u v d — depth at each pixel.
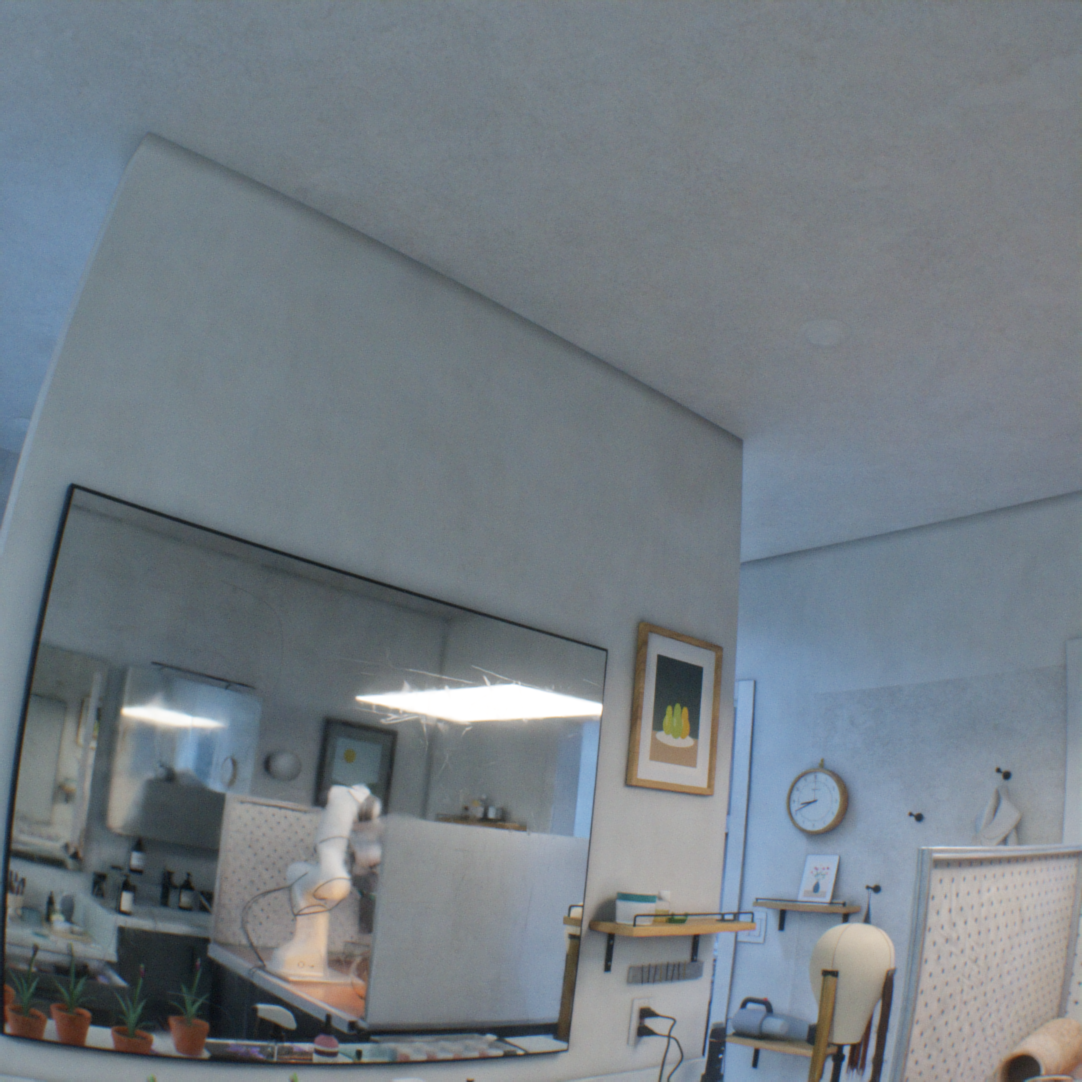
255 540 1.552
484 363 1.977
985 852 1.482
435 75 1.381
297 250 1.708
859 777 2.928
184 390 1.507
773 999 2.866
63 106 1.434
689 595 2.287
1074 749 2.357
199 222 1.573
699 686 2.238
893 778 2.828
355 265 1.795
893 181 1.486
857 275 1.773
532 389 2.057
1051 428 2.248
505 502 1.944
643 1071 1.875
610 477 2.173
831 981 1.724
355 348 1.761
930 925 1.331
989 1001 1.493
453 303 1.949
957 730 2.704
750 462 2.708
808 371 2.167
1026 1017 1.650
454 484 1.863
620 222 1.717
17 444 3.141
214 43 1.308
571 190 1.641
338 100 1.448
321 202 1.730
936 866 1.365
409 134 1.526
